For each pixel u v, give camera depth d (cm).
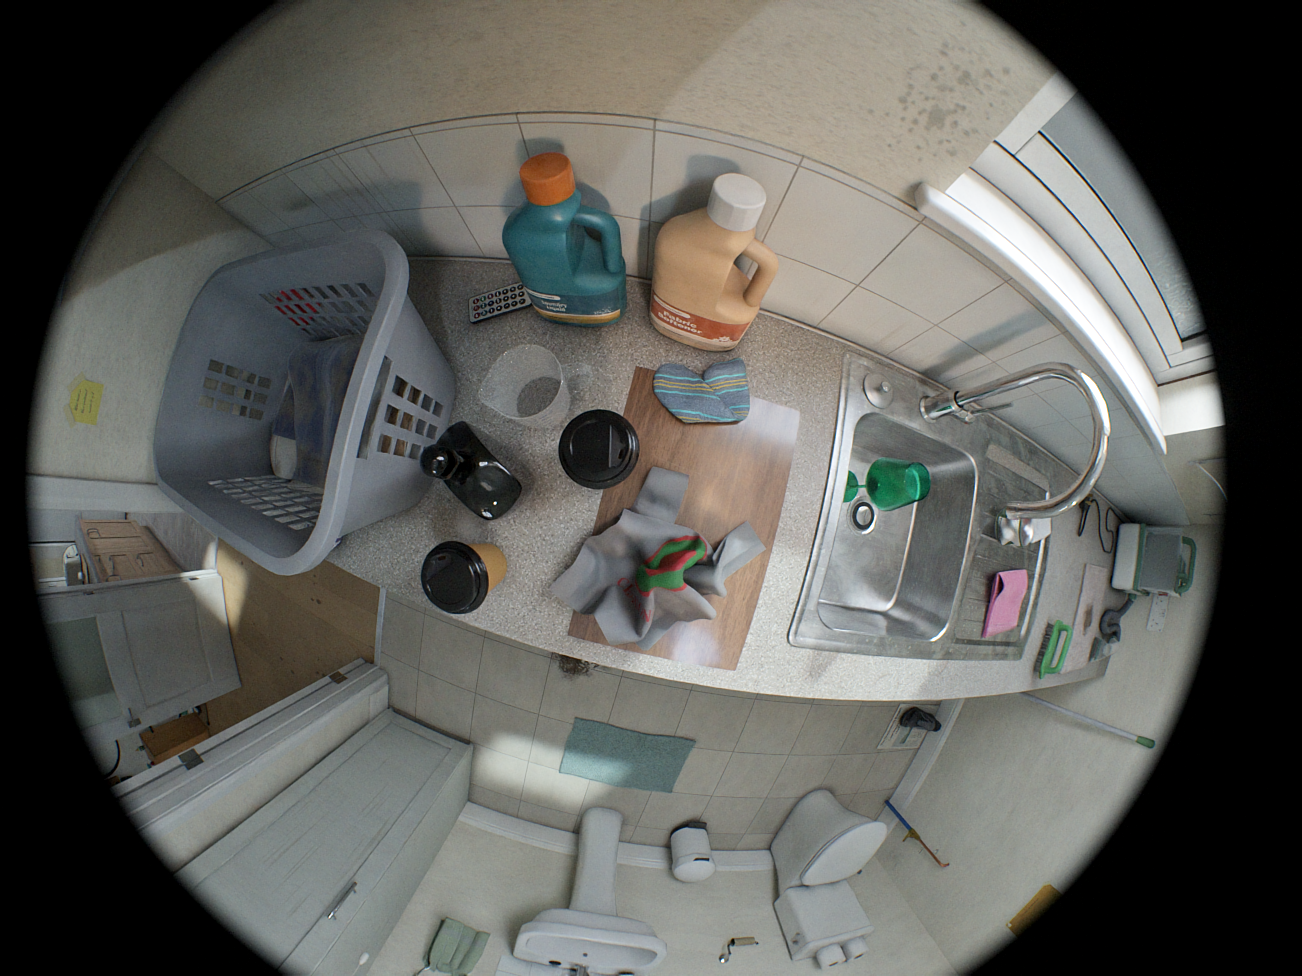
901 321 42.5
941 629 50.8
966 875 51.9
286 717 79.1
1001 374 40.2
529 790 136.8
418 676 140.8
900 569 67.7
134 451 27.3
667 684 139.2
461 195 38.8
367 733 112.9
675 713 138.4
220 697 140.4
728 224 27.8
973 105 9.2
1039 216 18.3
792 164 25.2
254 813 45.3
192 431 35.1
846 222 29.9
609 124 25.6
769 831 132.7
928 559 60.7
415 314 36.1
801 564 51.6
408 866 68.4
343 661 141.5
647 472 52.7
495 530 52.7
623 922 64.6
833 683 50.4
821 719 136.5
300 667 141.5
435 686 140.4
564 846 124.1
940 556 57.4
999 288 25.8
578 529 52.5
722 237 29.8
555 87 21.5
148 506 31.8
